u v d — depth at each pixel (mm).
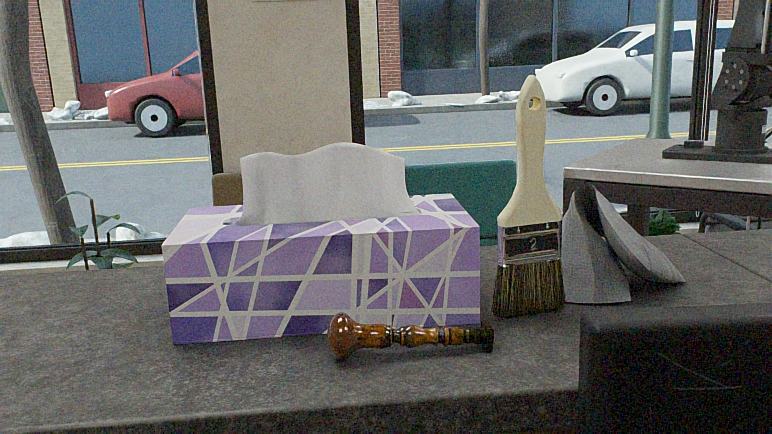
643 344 353
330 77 2530
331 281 538
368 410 445
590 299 584
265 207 589
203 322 536
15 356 530
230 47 2478
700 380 358
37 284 691
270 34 2479
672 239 757
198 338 539
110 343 546
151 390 469
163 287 668
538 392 452
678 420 363
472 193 2551
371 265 537
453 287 547
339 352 488
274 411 440
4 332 576
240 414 438
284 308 539
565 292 576
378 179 577
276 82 2518
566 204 1028
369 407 444
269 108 2537
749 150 996
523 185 542
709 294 599
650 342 353
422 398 447
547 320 557
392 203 593
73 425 432
